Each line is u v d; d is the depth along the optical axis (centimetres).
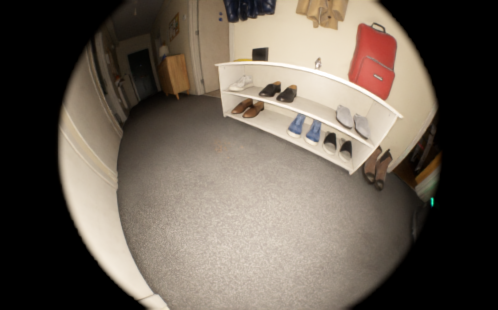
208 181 45.6
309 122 76.7
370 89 22.7
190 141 66.4
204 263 19.3
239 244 26.5
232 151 60.4
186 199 37.7
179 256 18.9
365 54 17.0
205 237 27.2
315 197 39.0
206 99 133.4
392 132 29.9
